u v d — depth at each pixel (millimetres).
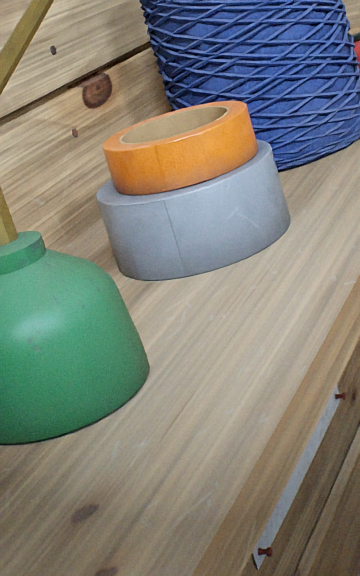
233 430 363
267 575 872
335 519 985
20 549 320
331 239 535
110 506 333
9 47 393
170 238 537
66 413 391
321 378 400
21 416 391
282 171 699
